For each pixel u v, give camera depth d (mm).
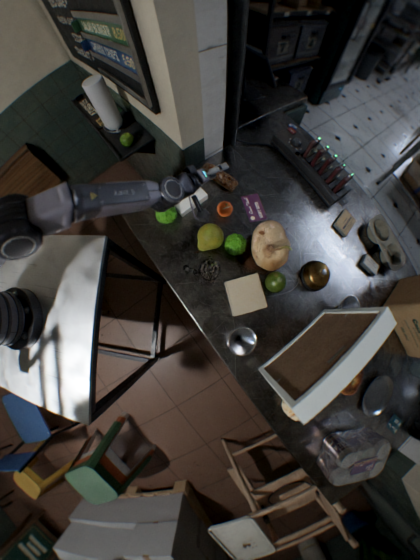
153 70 332
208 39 260
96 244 603
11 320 474
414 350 421
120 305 1573
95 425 1434
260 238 487
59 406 536
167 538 680
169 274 586
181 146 532
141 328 1526
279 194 621
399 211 1390
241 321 542
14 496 1337
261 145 658
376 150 1516
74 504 1286
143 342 1507
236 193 602
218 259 577
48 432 1028
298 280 540
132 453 1361
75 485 801
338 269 559
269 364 500
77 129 1260
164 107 434
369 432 383
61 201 270
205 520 1112
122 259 780
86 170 1658
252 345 472
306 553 783
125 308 1565
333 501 376
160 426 1383
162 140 626
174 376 1439
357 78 1719
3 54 508
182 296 572
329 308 515
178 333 1488
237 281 534
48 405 540
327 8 638
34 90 809
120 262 1629
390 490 374
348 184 596
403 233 1355
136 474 984
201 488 1237
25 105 852
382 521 699
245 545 513
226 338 540
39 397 548
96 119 724
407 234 1346
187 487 1202
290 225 567
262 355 520
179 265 587
